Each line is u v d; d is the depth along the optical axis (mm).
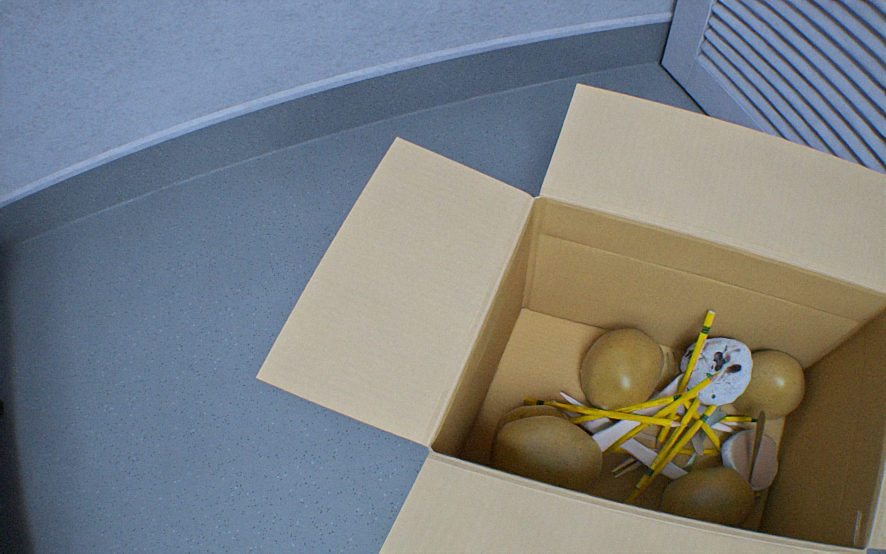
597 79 881
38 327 706
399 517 347
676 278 522
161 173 785
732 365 553
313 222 766
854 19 478
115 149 713
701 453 560
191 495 592
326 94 768
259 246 751
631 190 470
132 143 717
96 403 649
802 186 450
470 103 861
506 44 781
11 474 598
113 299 722
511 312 594
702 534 338
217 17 599
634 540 337
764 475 544
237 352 678
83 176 726
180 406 646
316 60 713
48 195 726
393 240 434
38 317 714
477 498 358
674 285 534
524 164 798
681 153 471
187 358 676
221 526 574
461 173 471
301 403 645
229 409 643
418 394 397
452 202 459
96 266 751
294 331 390
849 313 466
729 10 673
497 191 474
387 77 776
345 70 745
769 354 553
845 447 428
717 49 741
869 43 471
